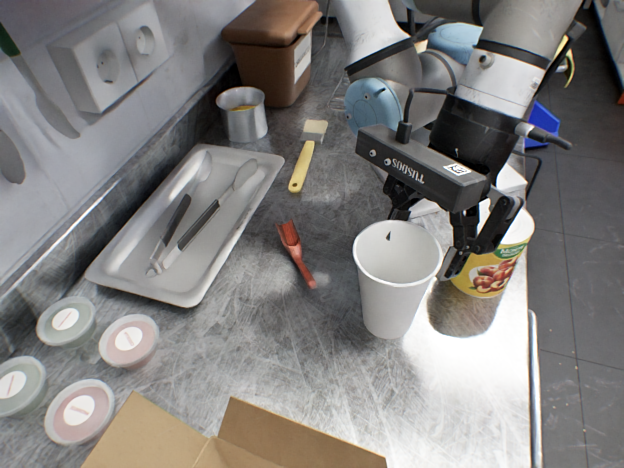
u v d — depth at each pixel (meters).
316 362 0.484
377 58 0.502
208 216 0.643
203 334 0.517
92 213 0.589
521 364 0.470
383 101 0.497
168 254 0.579
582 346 1.442
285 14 0.816
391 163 0.372
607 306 1.545
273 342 0.505
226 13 0.859
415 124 0.536
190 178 0.729
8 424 0.453
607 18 2.866
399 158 0.362
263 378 0.474
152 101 0.697
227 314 0.536
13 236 0.507
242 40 0.782
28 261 0.521
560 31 0.337
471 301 0.531
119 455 0.277
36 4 0.478
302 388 0.464
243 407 0.312
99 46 0.524
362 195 0.680
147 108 0.689
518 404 0.440
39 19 0.485
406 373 0.470
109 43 0.538
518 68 0.344
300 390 0.463
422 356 0.483
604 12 3.137
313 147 0.768
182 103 0.777
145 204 0.661
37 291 0.528
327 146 0.779
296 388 0.464
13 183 0.494
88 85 0.521
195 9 0.758
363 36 0.508
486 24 0.359
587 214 1.872
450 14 0.394
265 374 0.477
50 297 0.549
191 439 0.332
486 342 0.491
